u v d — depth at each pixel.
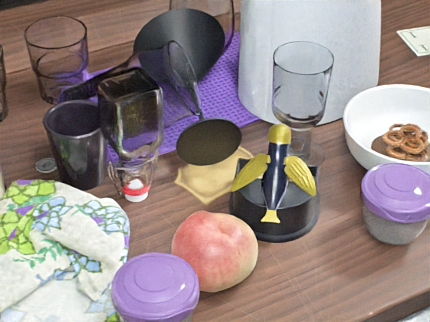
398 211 0.825
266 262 0.854
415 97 0.999
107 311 0.791
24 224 0.822
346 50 0.970
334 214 0.910
